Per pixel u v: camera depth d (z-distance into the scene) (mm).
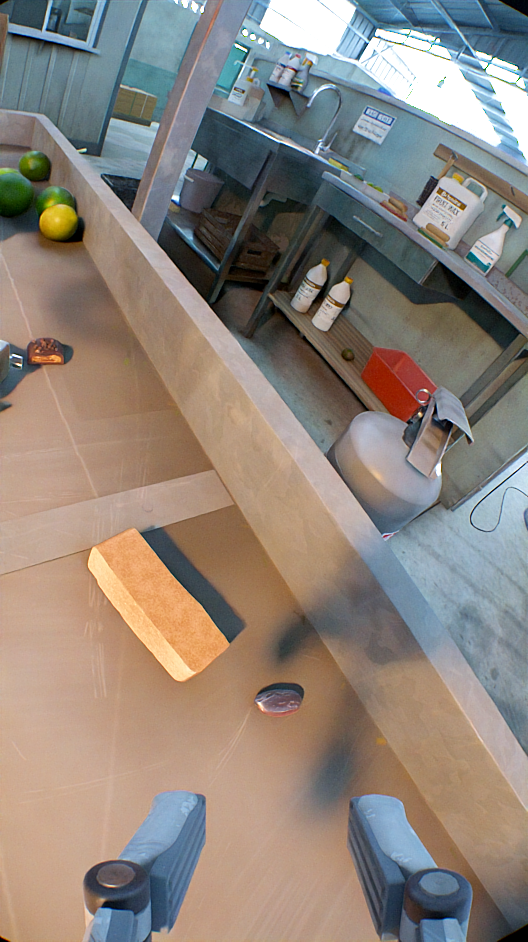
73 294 363
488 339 1406
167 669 193
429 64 6648
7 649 168
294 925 131
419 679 192
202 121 1596
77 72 2342
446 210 1235
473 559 1576
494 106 6624
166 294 308
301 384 1811
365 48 6350
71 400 282
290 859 154
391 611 201
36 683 165
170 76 5510
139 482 265
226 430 281
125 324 365
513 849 151
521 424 1377
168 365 326
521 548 1825
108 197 391
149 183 346
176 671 186
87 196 410
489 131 8082
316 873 152
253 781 176
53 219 384
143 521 247
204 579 242
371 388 1497
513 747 169
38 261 376
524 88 4555
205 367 285
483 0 3821
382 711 217
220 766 175
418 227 1324
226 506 283
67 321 334
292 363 1898
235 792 169
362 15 5655
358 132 1549
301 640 242
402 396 1384
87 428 273
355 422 647
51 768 143
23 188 385
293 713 209
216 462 299
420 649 190
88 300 366
